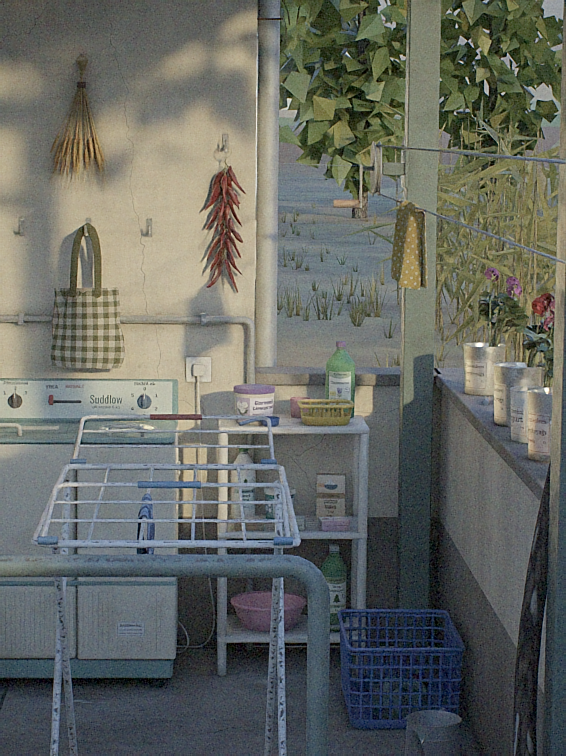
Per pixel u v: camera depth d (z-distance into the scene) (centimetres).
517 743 361.1
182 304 644.9
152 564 353.3
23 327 643.8
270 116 669.2
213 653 651.5
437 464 655.2
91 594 602.1
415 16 616.0
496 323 604.2
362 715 569.4
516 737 361.4
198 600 658.0
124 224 640.8
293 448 652.6
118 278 643.0
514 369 531.3
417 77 618.5
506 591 508.7
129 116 636.3
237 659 644.4
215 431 512.8
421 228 501.4
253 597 646.7
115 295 633.9
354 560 648.2
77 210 639.6
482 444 554.3
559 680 355.9
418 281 502.8
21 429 603.2
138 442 597.1
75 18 631.6
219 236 637.7
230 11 633.2
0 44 631.7
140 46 633.5
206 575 354.4
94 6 631.3
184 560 353.8
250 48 635.0
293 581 658.5
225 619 623.0
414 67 618.1
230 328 646.6
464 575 591.2
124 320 640.6
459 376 644.0
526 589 364.2
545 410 474.8
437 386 647.2
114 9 631.7
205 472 652.5
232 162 639.5
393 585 660.0
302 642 624.6
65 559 353.0
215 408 649.8
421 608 640.9
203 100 636.6
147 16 632.4
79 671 606.3
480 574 556.9
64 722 574.2
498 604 522.5
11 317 639.0
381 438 653.3
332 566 636.7
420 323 628.7
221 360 647.8
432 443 654.2
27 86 633.8
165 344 646.4
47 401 632.1
